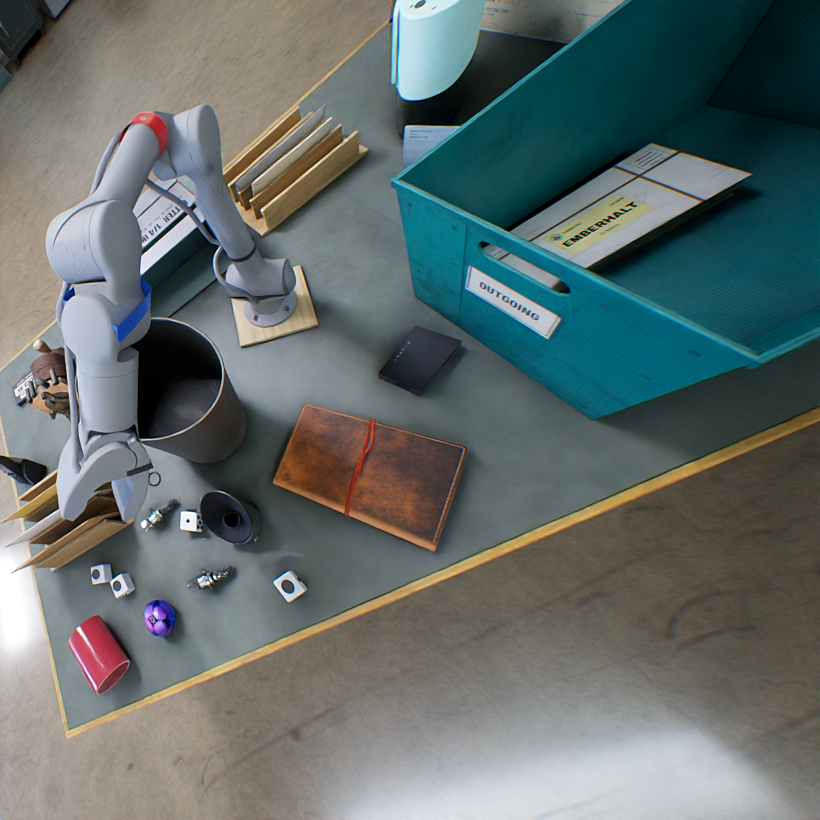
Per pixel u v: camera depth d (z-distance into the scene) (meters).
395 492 0.561
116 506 0.841
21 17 4.523
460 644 1.002
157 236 0.838
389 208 0.737
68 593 0.844
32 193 3.398
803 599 0.762
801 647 0.747
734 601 0.804
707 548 0.844
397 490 0.561
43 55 4.533
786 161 0.470
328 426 0.644
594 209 0.527
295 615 0.596
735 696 0.767
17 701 1.692
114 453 0.388
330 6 2.098
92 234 0.301
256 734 1.177
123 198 0.341
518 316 0.457
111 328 0.324
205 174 0.458
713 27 0.440
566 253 0.527
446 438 0.567
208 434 0.559
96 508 0.829
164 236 0.819
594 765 0.830
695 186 0.479
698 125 0.526
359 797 1.009
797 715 0.726
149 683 0.683
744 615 0.792
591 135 0.505
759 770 0.728
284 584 0.586
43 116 3.876
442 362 0.582
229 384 0.550
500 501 0.512
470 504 0.527
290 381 0.729
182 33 2.893
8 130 4.316
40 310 2.674
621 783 0.804
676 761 0.778
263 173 0.814
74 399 0.395
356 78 0.889
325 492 0.612
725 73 0.497
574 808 0.825
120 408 0.377
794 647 0.751
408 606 1.084
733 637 0.790
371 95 0.849
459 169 0.479
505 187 0.527
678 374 0.331
